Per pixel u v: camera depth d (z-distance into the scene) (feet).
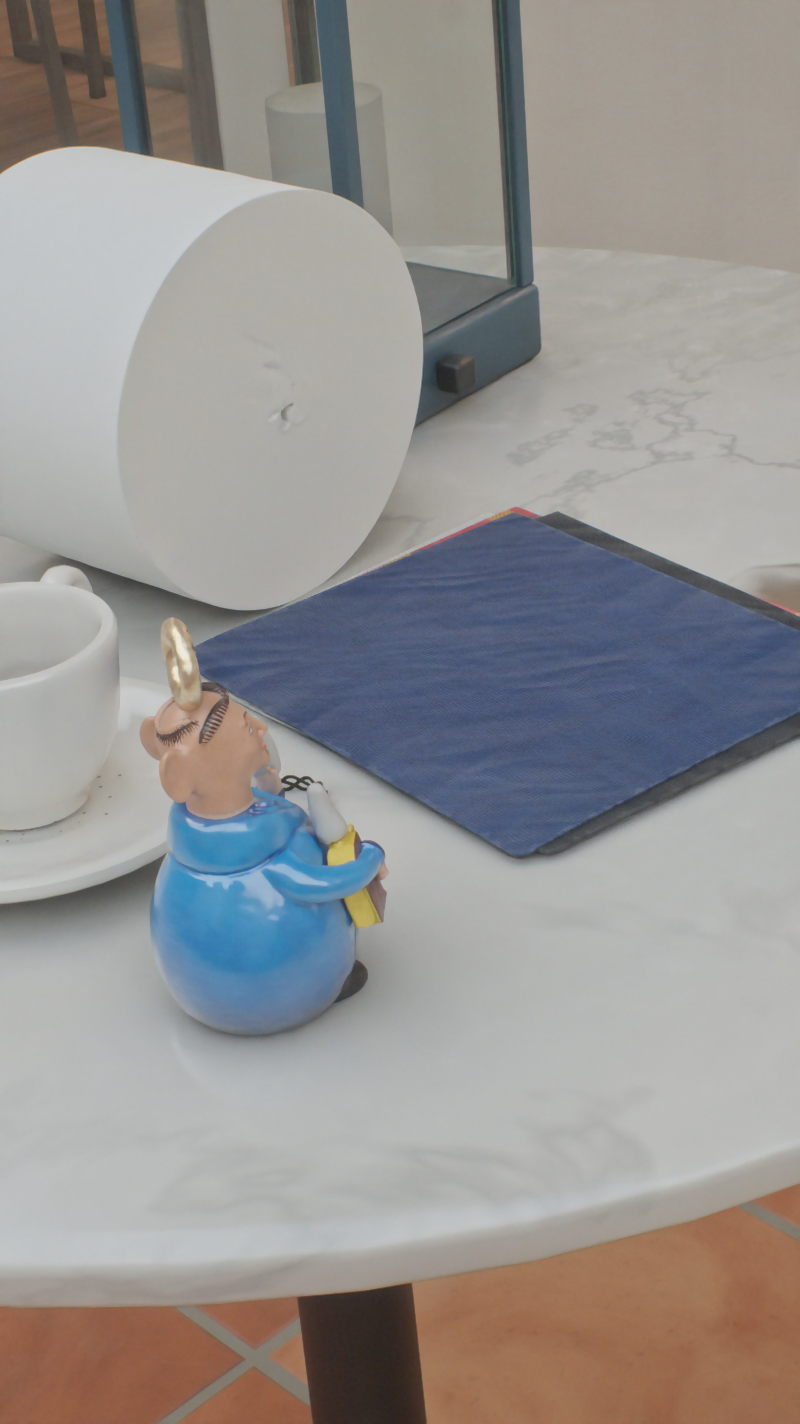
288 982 1.772
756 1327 4.817
